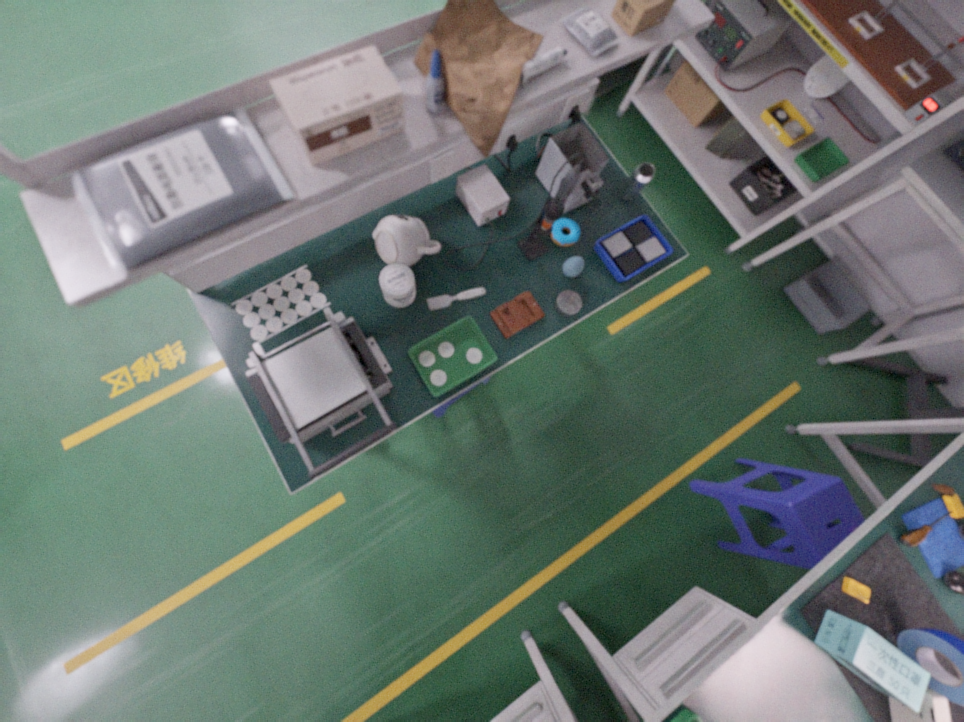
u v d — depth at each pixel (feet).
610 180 3.857
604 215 3.752
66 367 5.296
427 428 5.536
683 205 6.858
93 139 1.833
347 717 4.640
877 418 6.208
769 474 5.827
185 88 6.515
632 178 3.542
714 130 6.693
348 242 3.444
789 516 4.287
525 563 5.226
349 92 1.870
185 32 6.785
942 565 3.216
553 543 5.319
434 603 5.014
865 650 2.736
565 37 2.410
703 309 6.397
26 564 4.718
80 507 4.914
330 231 3.453
